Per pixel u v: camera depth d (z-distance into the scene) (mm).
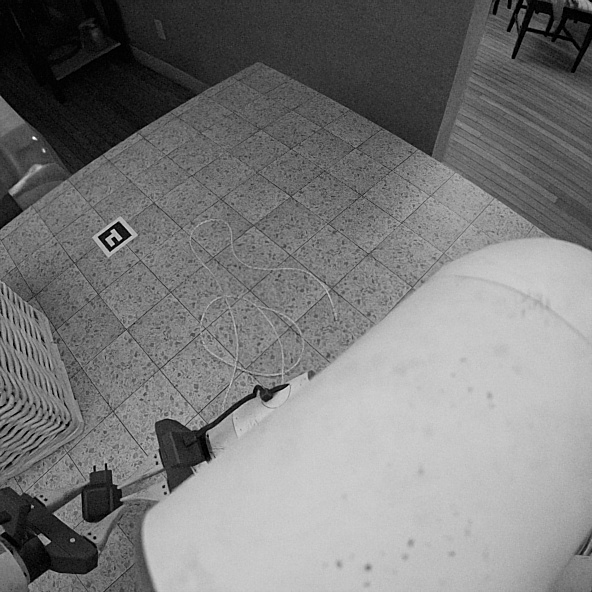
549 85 2290
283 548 90
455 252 777
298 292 738
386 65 1219
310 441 111
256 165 890
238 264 767
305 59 1447
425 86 1175
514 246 150
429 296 144
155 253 783
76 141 2049
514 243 155
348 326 706
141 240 798
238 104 1000
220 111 988
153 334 702
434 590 84
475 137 2010
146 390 654
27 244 802
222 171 884
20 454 555
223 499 106
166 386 658
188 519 105
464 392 107
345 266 763
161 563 95
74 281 755
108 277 758
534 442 98
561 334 112
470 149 1964
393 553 87
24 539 349
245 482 108
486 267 140
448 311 130
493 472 95
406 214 821
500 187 1841
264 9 1388
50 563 370
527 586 91
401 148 915
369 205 832
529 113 2131
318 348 688
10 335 526
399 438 103
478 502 92
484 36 2565
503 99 2186
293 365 674
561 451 98
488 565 87
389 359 124
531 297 122
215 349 688
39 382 548
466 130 2036
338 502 95
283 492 101
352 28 1199
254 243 790
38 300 736
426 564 86
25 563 339
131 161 910
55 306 730
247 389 655
